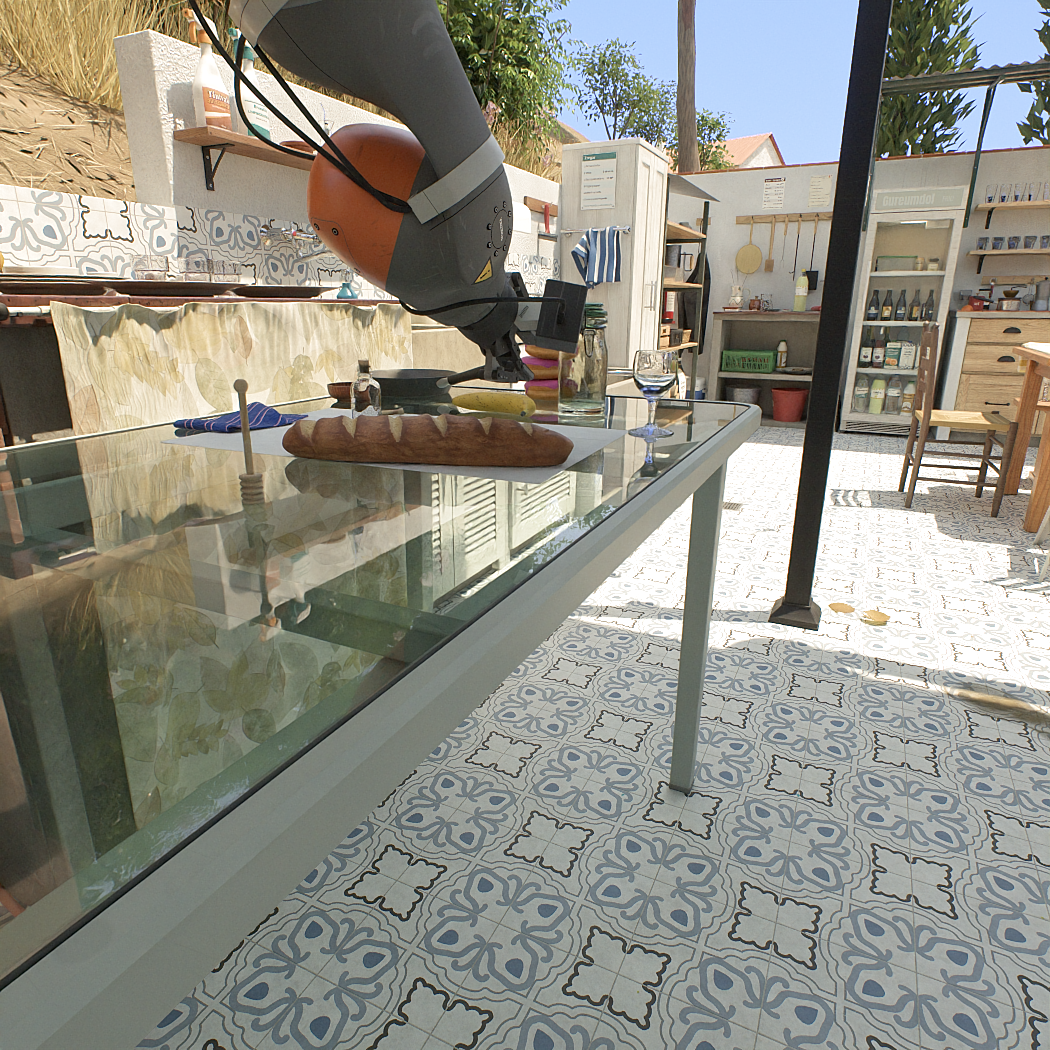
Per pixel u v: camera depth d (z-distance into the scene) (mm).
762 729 1647
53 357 979
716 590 2448
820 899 1177
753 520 3244
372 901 1169
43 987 184
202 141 1852
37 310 896
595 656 1985
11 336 928
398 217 565
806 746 1585
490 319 740
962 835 1320
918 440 3358
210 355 1127
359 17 465
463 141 532
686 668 1363
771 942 1097
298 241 2180
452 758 1538
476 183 545
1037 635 2123
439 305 670
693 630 1338
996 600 2374
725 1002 1002
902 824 1348
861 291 5087
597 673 1894
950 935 1110
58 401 993
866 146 1793
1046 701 1770
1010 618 2237
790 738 1614
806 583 2154
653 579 2543
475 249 579
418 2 487
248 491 625
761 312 5478
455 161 533
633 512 607
